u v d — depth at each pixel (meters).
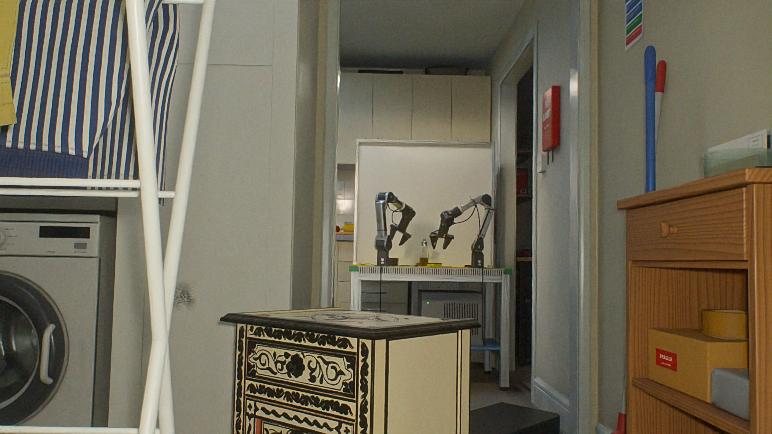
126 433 0.603
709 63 1.685
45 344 1.765
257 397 1.361
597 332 2.490
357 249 4.388
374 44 4.713
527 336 4.727
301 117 2.051
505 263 4.507
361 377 1.176
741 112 1.531
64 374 1.853
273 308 1.874
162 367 0.570
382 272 3.738
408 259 4.389
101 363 1.908
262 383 1.353
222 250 1.887
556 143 3.063
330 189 2.498
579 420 2.463
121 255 1.877
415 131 4.928
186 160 0.643
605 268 2.420
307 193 2.269
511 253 4.511
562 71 3.047
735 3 1.567
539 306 3.386
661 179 1.957
